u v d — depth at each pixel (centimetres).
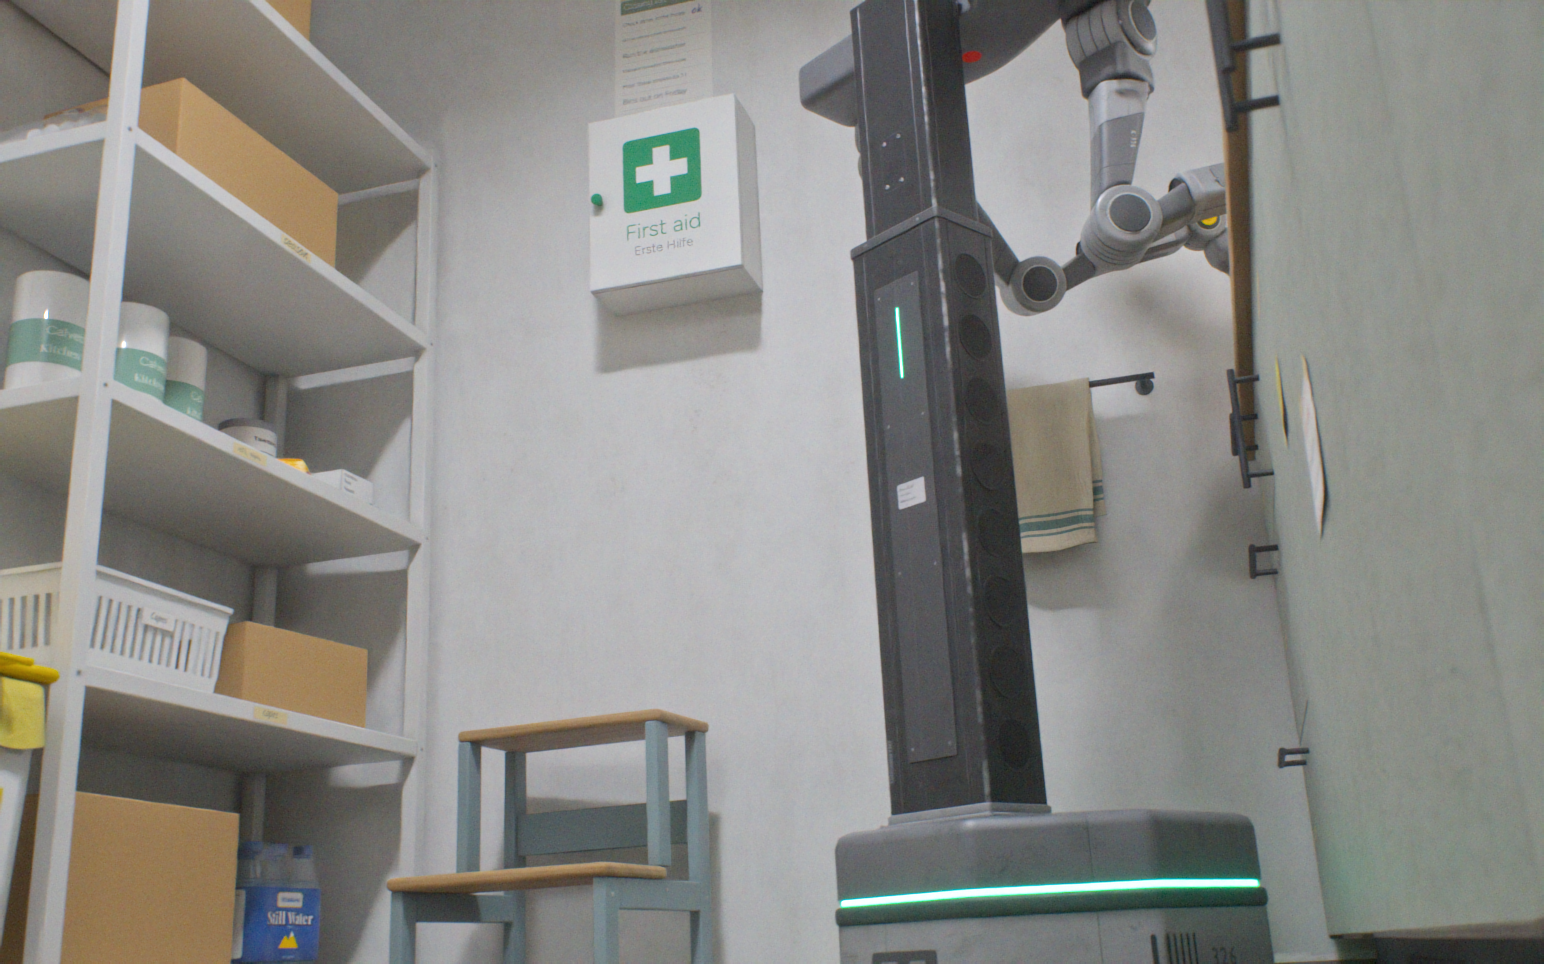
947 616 183.7
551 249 304.0
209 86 277.9
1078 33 211.2
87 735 234.1
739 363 284.2
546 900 265.8
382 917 274.1
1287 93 99.7
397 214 317.9
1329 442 104.8
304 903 254.3
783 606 268.1
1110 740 245.1
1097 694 247.7
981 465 189.5
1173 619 247.5
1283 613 221.3
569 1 320.3
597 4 317.9
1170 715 243.4
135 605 215.3
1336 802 155.6
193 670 234.1
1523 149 37.9
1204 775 239.3
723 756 263.6
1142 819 166.0
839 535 268.7
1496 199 41.7
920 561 188.4
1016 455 255.9
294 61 271.7
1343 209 77.6
